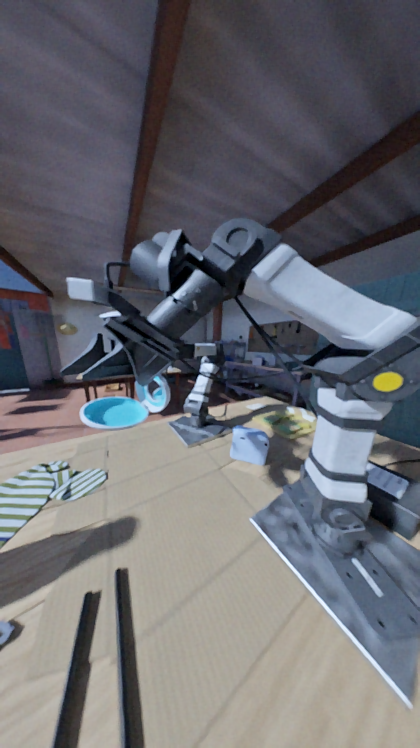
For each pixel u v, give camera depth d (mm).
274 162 992
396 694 155
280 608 209
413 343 160
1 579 232
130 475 416
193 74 657
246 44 589
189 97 712
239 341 3614
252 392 2786
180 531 293
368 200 1324
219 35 568
